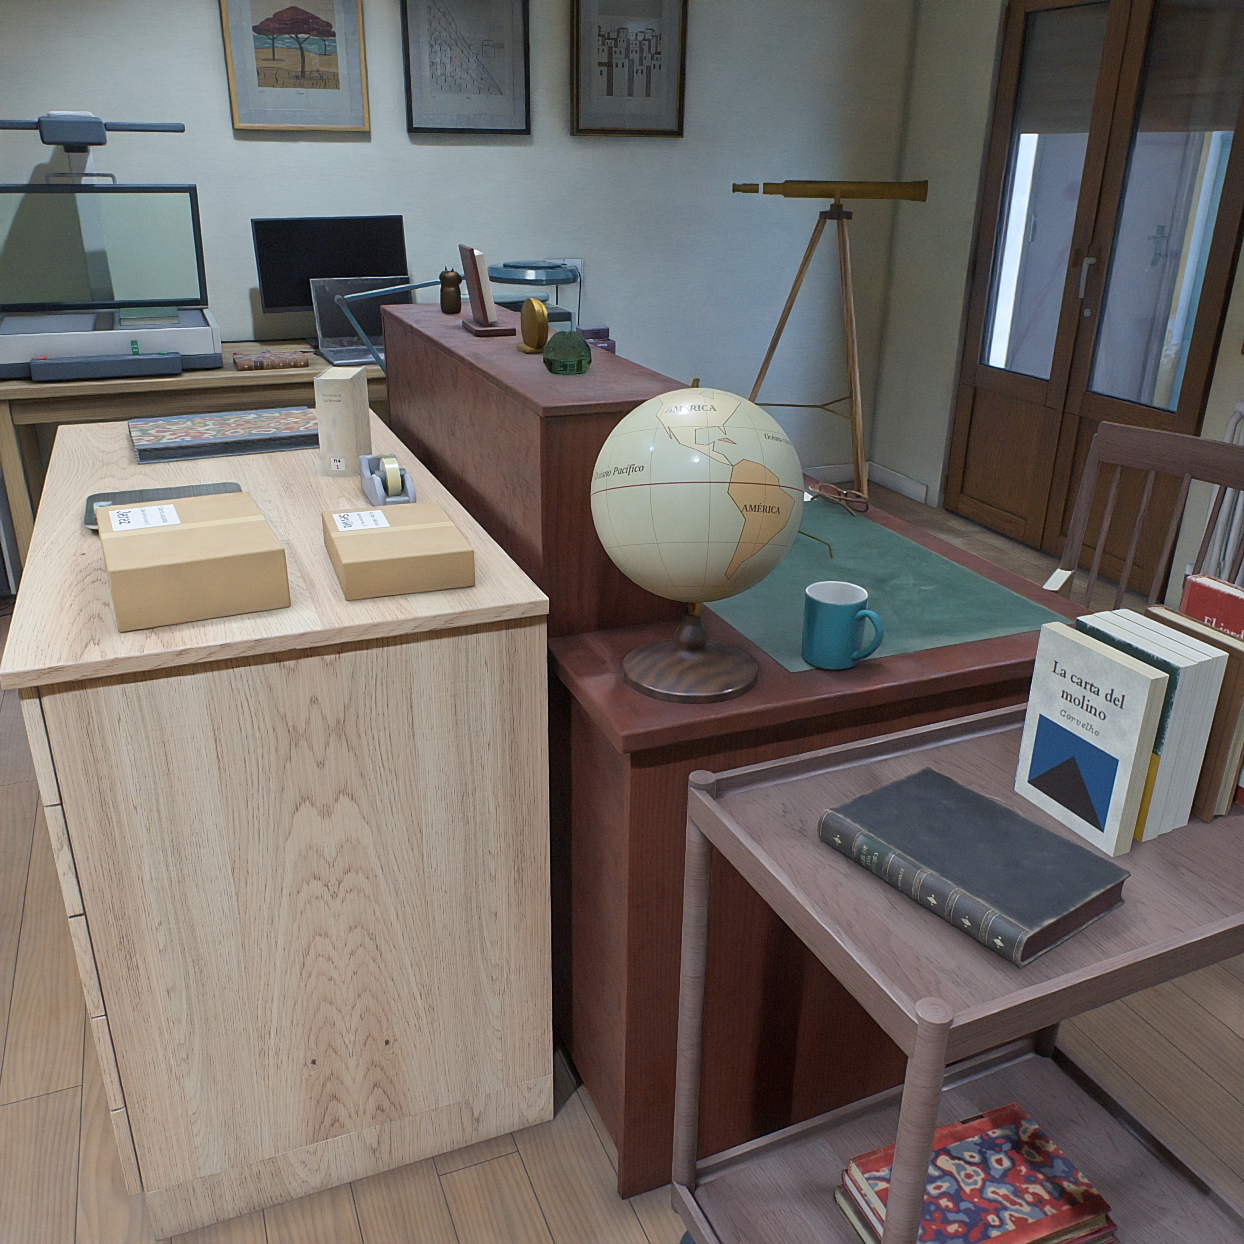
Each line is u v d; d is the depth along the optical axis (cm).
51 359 317.9
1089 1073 160.4
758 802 121.6
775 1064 158.8
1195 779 116.0
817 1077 163.4
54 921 212.4
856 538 190.0
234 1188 152.1
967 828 111.1
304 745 132.1
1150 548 369.6
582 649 146.3
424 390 196.7
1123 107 355.7
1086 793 114.7
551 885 169.8
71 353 322.4
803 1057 160.6
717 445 119.4
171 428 203.1
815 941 100.4
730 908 144.3
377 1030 151.5
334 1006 147.4
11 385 314.0
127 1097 140.6
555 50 393.6
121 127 323.0
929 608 160.8
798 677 139.2
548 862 152.1
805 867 110.5
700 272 444.4
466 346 176.8
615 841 139.0
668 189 427.2
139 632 124.9
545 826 149.7
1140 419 366.2
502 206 406.3
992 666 143.6
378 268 383.8
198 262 356.9
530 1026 161.7
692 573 122.9
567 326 384.1
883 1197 133.9
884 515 202.6
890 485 495.2
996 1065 164.0
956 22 418.7
